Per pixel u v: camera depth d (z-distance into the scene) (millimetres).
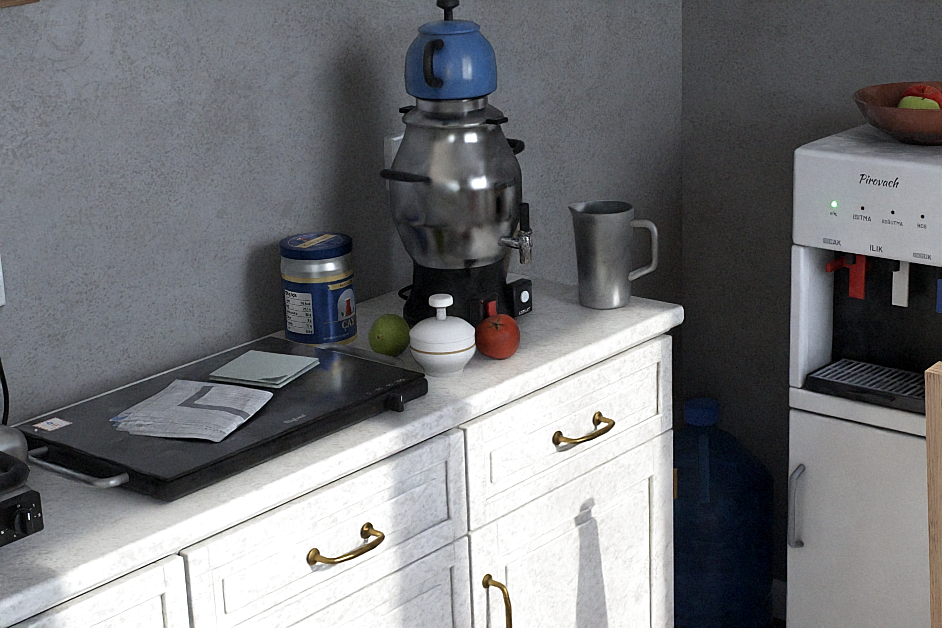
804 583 3118
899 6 3146
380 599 2355
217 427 2199
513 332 2532
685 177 3524
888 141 2947
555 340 2629
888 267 3003
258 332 2718
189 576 2090
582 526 2690
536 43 3115
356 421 2298
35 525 1993
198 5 2525
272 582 2198
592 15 3224
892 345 3035
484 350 2539
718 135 3452
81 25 2378
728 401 3592
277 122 2677
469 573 2504
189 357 2620
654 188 3463
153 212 2524
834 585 3079
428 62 2512
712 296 3554
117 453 2154
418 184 2598
